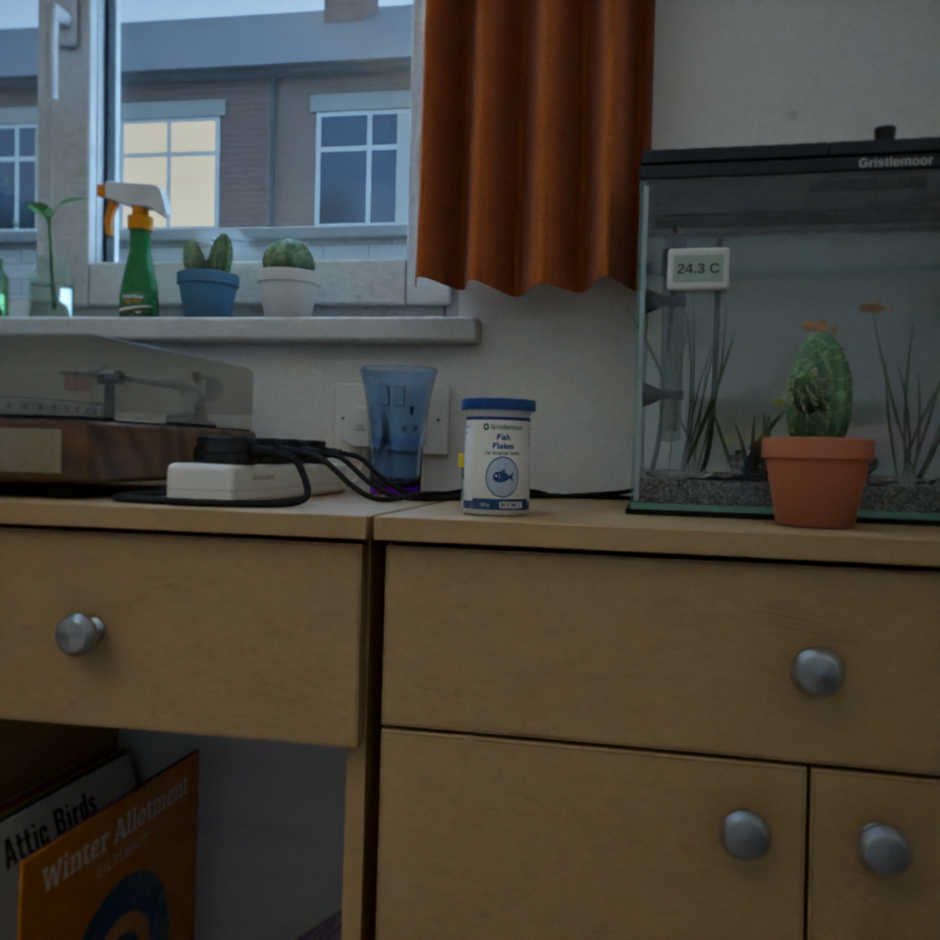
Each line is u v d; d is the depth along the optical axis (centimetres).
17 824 96.2
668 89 108.3
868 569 64.4
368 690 73.6
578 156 106.9
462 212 109.0
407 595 70.8
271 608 73.0
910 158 75.7
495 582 69.5
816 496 68.7
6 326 122.2
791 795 65.5
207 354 120.0
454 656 70.1
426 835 70.7
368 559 73.2
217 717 74.0
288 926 114.9
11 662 77.5
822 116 105.0
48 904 87.0
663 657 67.1
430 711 70.6
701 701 66.6
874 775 64.5
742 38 106.6
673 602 66.9
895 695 64.1
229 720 73.8
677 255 78.5
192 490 78.9
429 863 70.7
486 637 69.6
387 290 127.4
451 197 107.1
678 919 67.2
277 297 118.4
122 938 99.1
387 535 69.8
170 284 133.7
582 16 106.5
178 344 120.8
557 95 101.5
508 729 69.4
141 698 75.3
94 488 101.5
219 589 73.8
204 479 78.6
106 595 75.8
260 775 115.4
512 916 69.5
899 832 61.7
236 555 73.5
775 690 65.6
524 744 69.2
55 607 76.7
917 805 63.9
